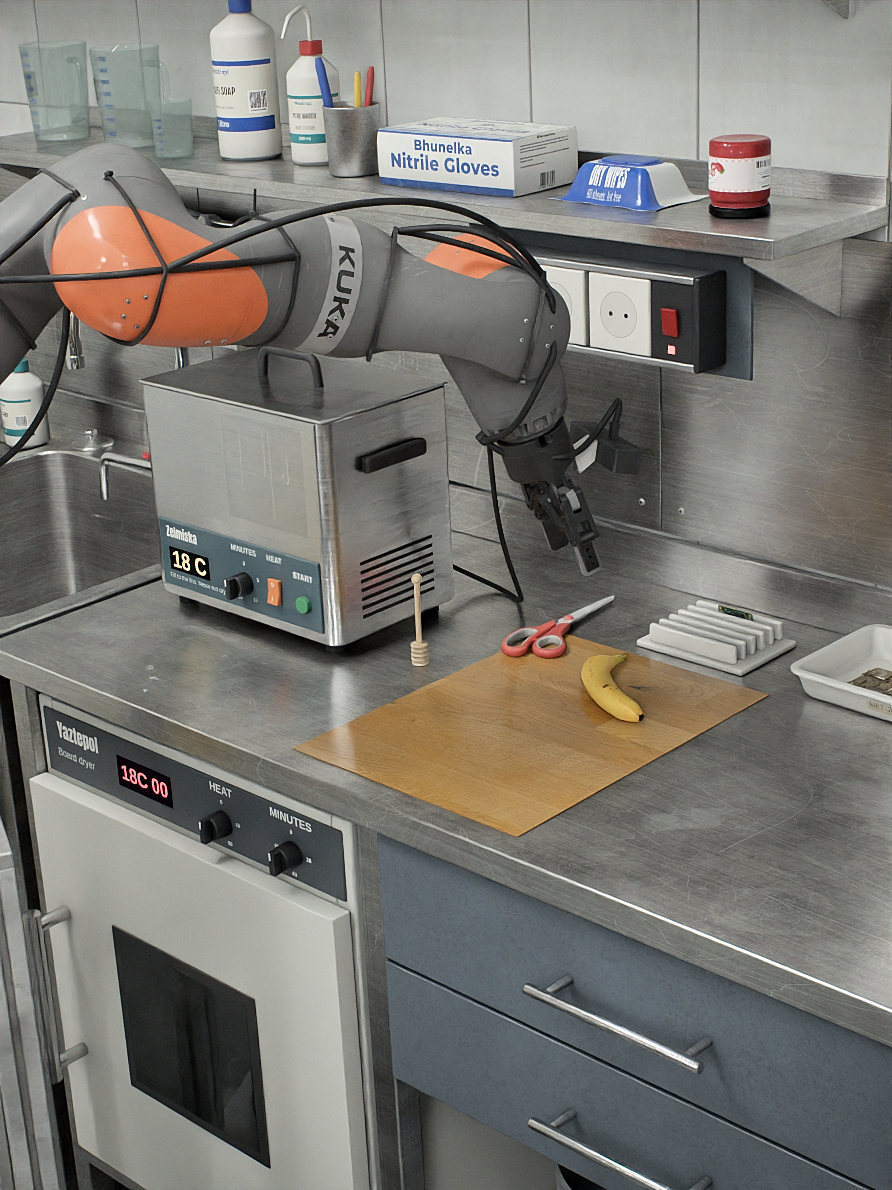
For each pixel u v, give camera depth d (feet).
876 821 6.148
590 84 7.718
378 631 7.807
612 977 5.941
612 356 7.068
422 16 8.219
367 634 7.625
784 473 7.584
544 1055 6.269
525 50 7.894
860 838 6.050
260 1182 7.643
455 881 6.321
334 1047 7.026
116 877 7.720
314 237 6.063
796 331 7.355
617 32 7.557
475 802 6.381
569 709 7.022
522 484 7.064
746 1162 5.775
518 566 8.425
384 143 7.765
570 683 7.235
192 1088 7.770
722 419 7.714
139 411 10.272
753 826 6.153
